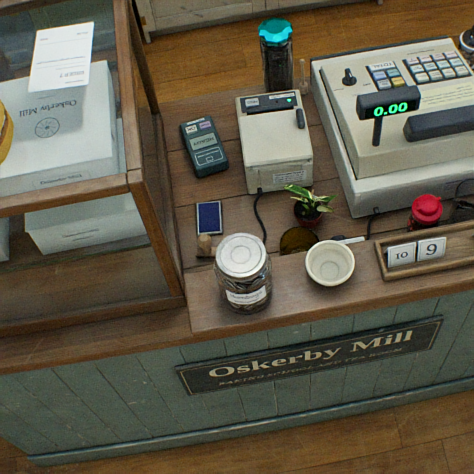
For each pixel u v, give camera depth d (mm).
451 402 2210
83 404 1764
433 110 1412
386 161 1394
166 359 1578
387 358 1787
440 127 1329
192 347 1541
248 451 2195
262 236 1508
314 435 2201
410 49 1591
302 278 1296
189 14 2942
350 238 1490
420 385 2108
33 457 2114
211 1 2907
